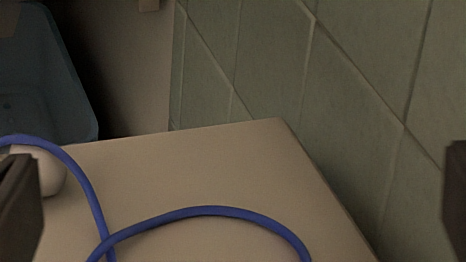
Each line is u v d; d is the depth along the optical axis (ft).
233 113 2.444
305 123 2.035
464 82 1.462
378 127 1.737
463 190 0.499
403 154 1.666
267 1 2.135
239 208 1.695
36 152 1.691
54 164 1.691
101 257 1.633
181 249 1.645
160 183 1.775
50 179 1.687
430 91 1.556
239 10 2.309
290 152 1.838
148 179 1.783
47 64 4.157
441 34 1.503
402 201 1.693
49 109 4.225
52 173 1.687
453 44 1.476
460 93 1.477
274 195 1.747
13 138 1.702
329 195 1.745
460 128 1.490
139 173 1.796
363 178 1.821
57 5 4.597
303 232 1.674
